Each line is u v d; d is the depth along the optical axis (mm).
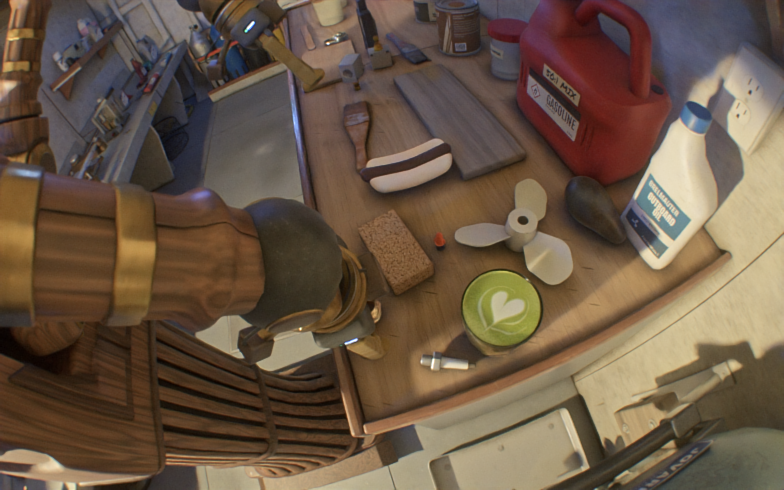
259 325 164
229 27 341
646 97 348
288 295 152
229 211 131
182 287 112
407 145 598
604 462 304
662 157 306
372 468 989
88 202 82
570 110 434
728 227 348
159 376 421
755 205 286
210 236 119
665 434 292
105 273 85
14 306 58
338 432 970
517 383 362
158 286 103
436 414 363
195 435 448
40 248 64
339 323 248
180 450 419
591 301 391
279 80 2722
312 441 840
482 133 558
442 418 547
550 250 409
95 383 275
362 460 1009
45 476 216
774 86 186
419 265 435
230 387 647
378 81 733
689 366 486
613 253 418
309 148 645
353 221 528
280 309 155
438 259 467
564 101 440
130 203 94
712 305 410
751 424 306
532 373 349
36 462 193
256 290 142
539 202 463
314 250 160
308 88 416
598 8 339
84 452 216
